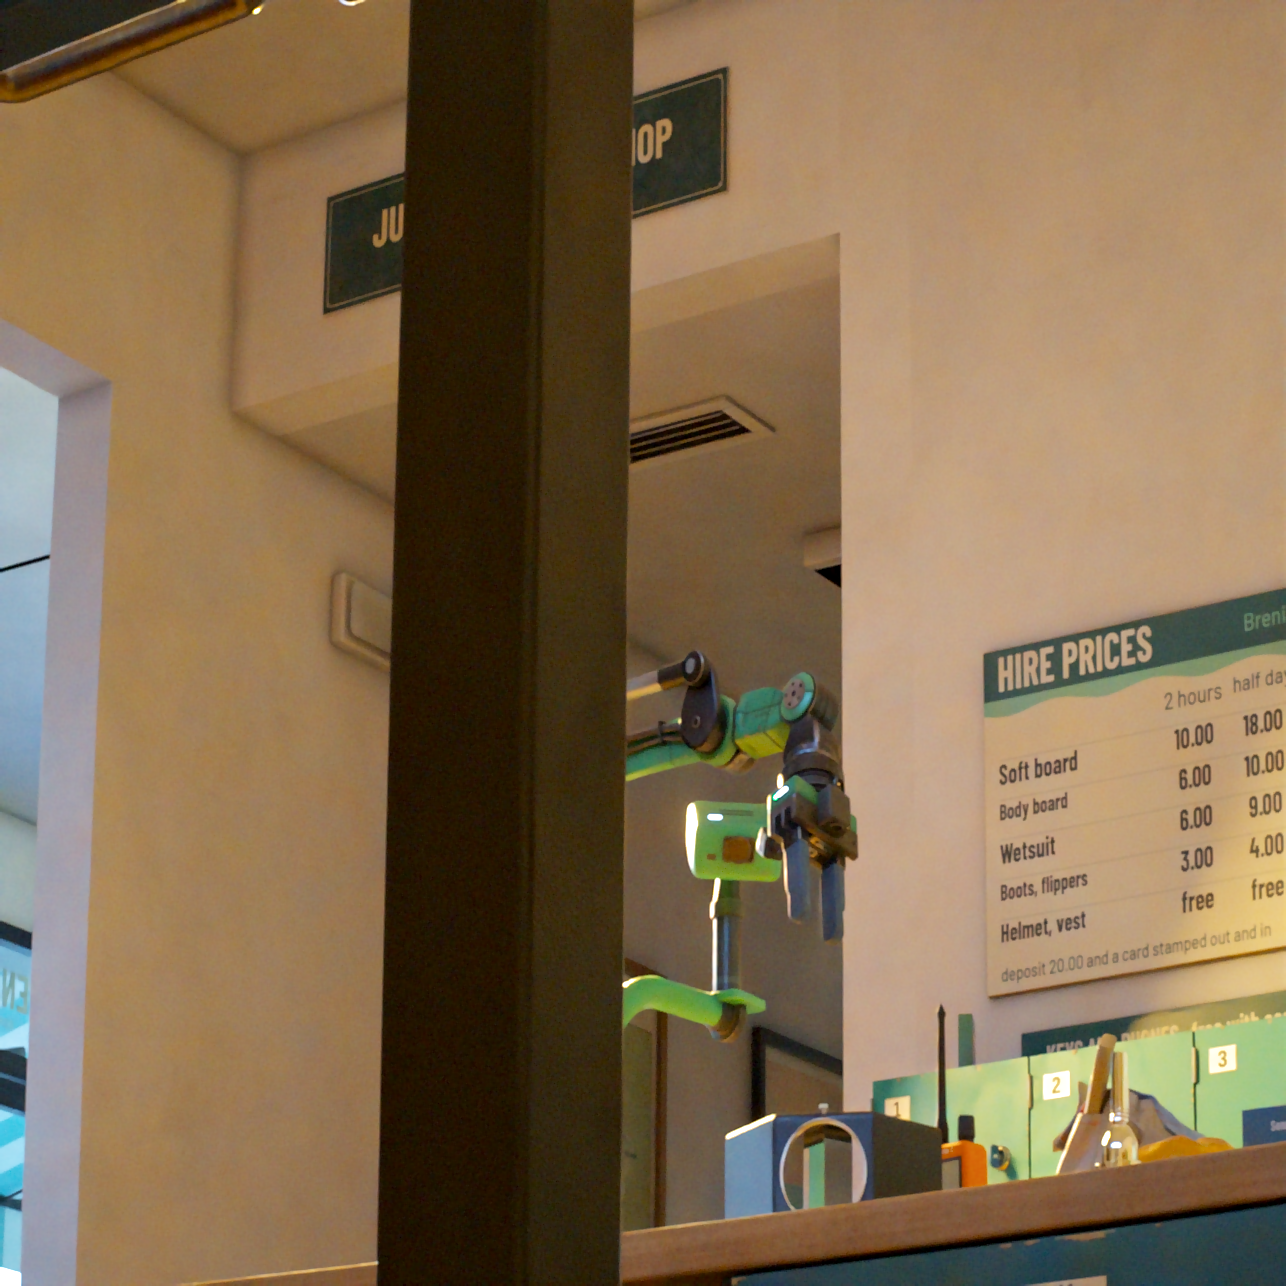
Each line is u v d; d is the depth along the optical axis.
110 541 5.814
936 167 5.420
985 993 5.090
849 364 5.435
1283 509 4.982
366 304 5.997
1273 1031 4.555
